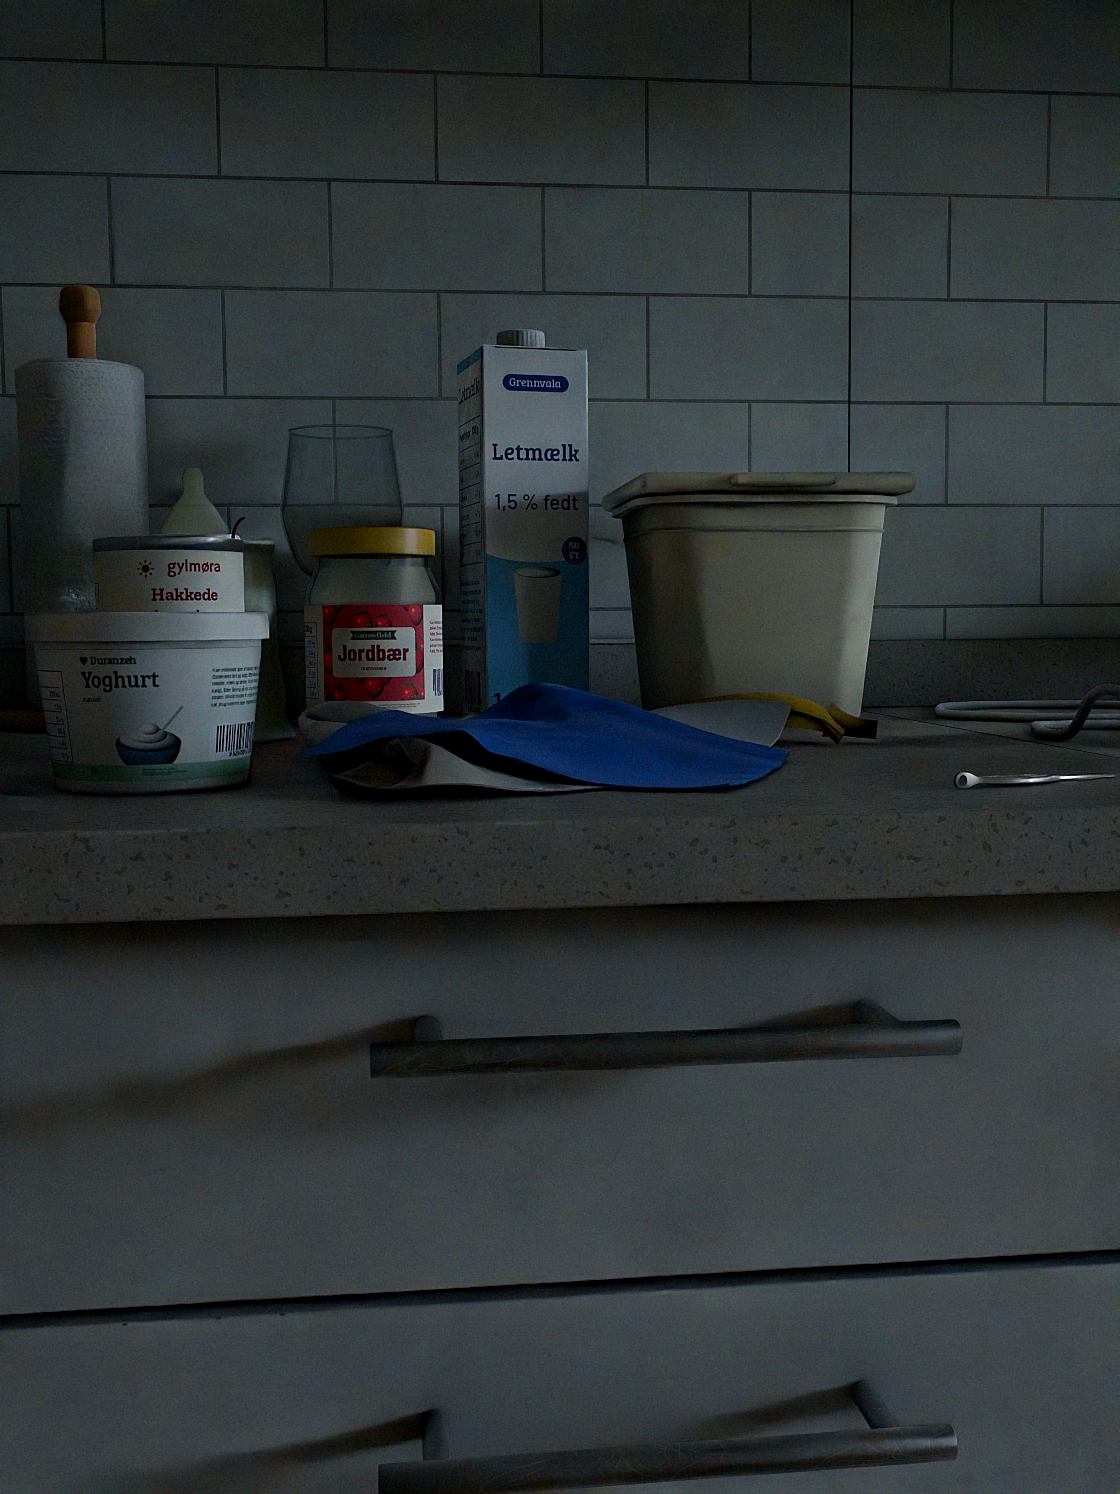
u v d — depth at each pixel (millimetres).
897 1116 563
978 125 1115
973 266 1123
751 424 1112
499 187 1078
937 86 1110
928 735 865
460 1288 562
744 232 1100
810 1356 567
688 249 1097
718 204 1096
